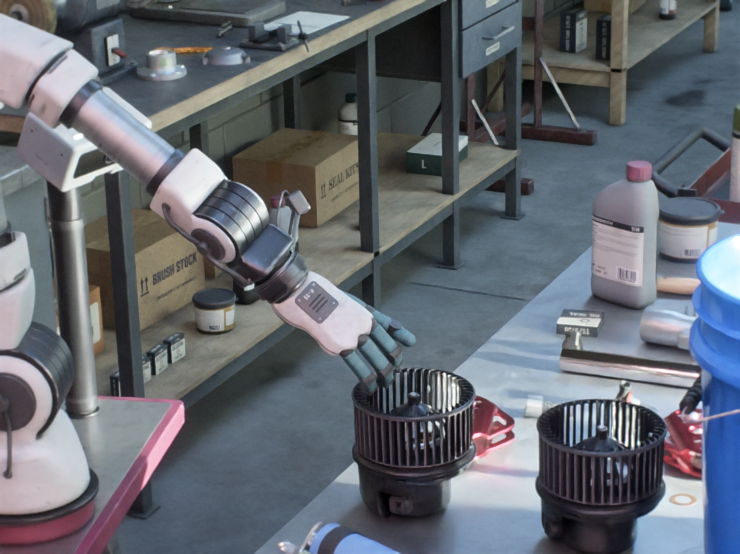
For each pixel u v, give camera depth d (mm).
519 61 5845
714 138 3832
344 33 4643
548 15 7761
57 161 2371
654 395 2621
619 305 2943
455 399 2327
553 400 2612
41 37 2077
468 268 5593
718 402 2016
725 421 2010
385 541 2242
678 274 3066
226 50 4294
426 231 5380
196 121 4143
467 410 2261
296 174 5233
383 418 2220
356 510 2318
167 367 4358
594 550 2188
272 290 2074
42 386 2197
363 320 2088
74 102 2052
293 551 2147
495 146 5974
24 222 3632
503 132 6884
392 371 2120
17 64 2044
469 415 2258
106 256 4527
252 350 4524
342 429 4560
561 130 6784
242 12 4642
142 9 4734
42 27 3935
